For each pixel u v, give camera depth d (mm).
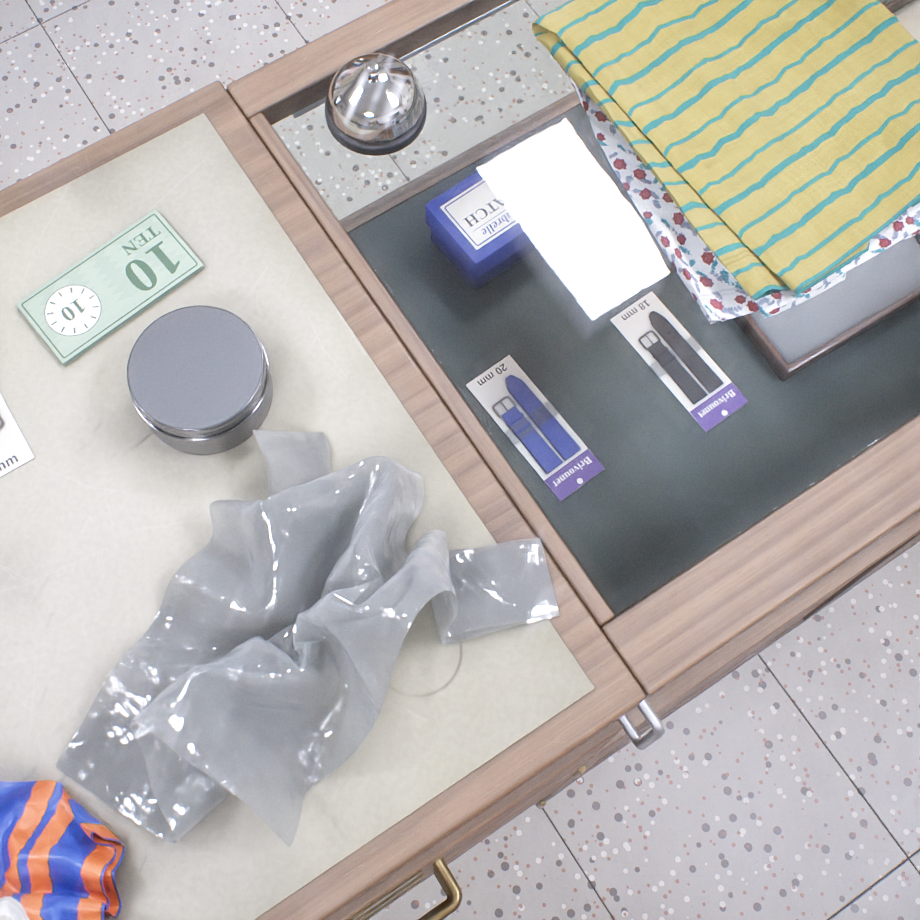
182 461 841
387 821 751
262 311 885
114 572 811
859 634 1727
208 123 948
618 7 953
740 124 923
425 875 1030
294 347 874
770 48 959
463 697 780
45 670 786
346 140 927
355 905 776
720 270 893
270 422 852
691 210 883
